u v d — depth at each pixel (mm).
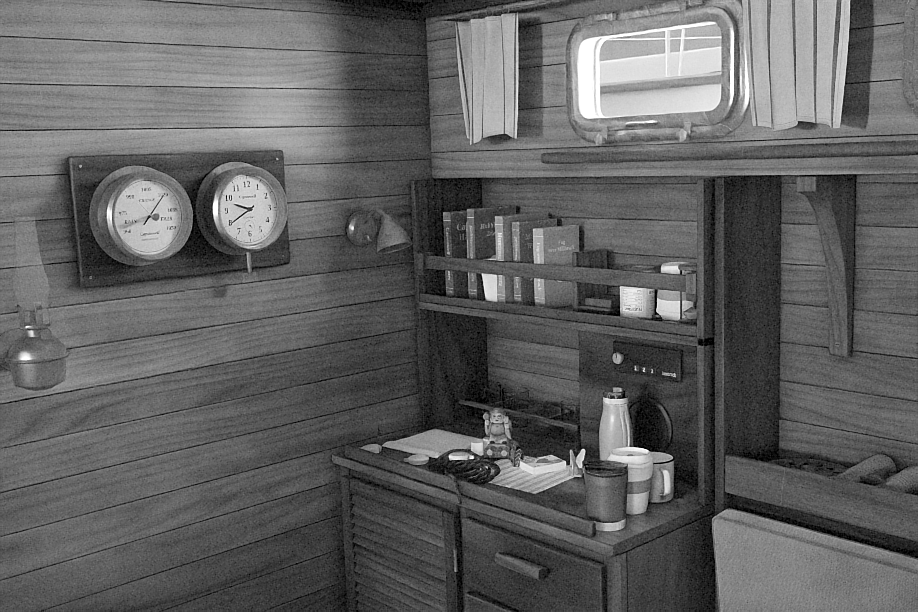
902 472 1970
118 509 2246
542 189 2691
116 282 2179
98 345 2184
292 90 2447
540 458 2441
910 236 1999
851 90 1879
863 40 1852
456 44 2624
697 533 2128
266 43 2391
